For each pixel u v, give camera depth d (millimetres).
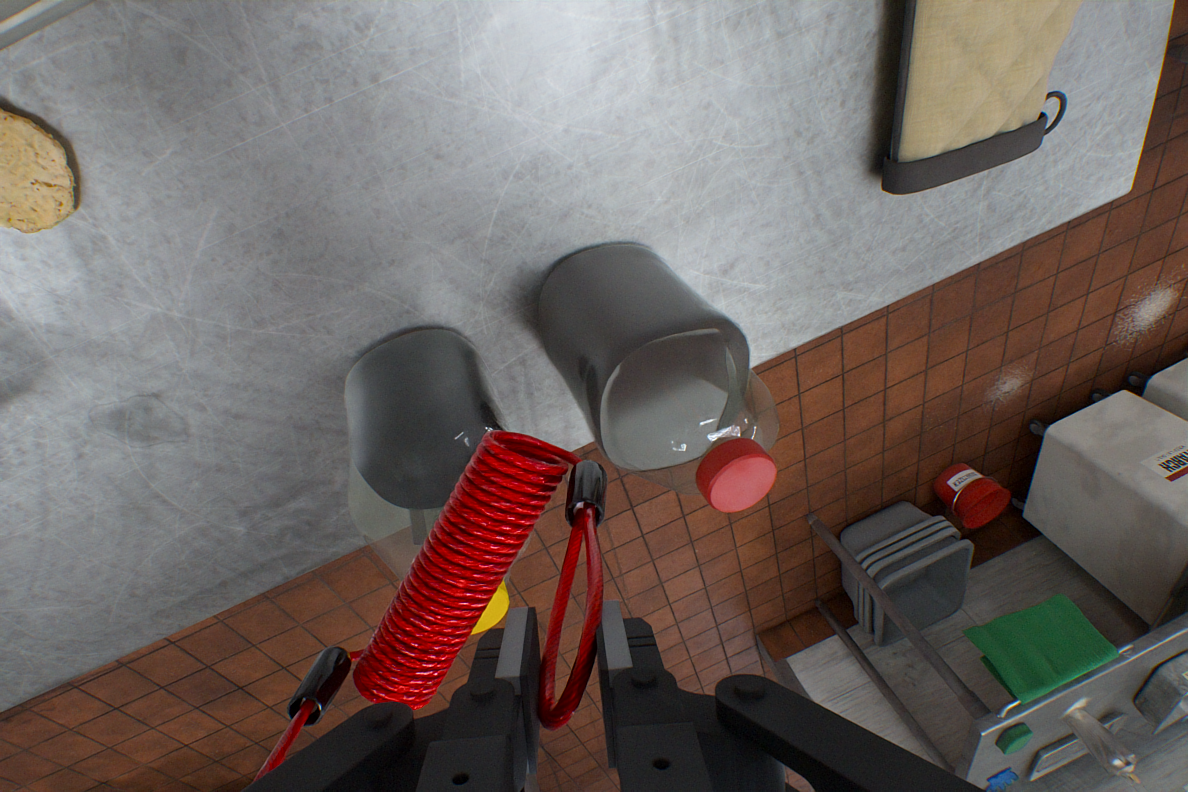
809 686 2612
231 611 1840
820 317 611
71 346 429
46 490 485
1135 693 1917
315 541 593
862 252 579
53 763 2006
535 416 581
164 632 605
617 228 495
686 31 425
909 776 87
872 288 609
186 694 1993
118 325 430
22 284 399
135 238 403
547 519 1996
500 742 95
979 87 467
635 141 459
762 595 2652
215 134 382
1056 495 2453
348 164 413
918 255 601
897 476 2426
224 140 386
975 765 1836
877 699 2494
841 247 569
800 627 2799
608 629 142
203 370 466
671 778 84
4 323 409
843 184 531
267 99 380
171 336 445
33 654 575
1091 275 2071
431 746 95
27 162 355
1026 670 1695
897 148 498
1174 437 2148
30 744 1925
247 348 466
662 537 2220
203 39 354
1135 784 2045
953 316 1992
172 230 406
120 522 521
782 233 542
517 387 556
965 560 2352
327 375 497
